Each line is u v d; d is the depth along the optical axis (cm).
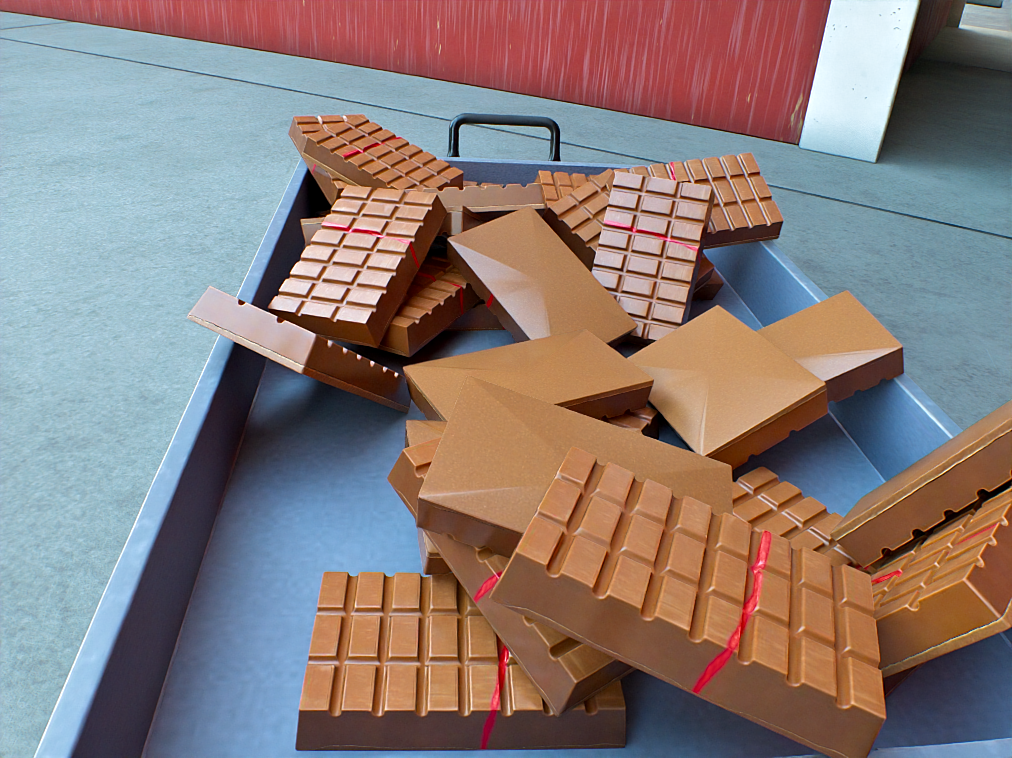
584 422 27.9
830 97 92.4
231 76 112.0
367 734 23.1
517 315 42.5
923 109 127.5
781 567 22.2
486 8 110.1
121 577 22.6
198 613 27.4
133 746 21.9
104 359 43.4
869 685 19.0
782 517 31.6
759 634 19.5
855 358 35.8
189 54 125.5
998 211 80.0
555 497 22.0
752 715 19.1
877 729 18.4
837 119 93.0
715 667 19.1
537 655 23.2
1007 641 28.5
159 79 107.7
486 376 36.6
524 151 86.2
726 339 38.8
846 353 36.4
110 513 32.8
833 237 68.9
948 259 66.3
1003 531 22.5
